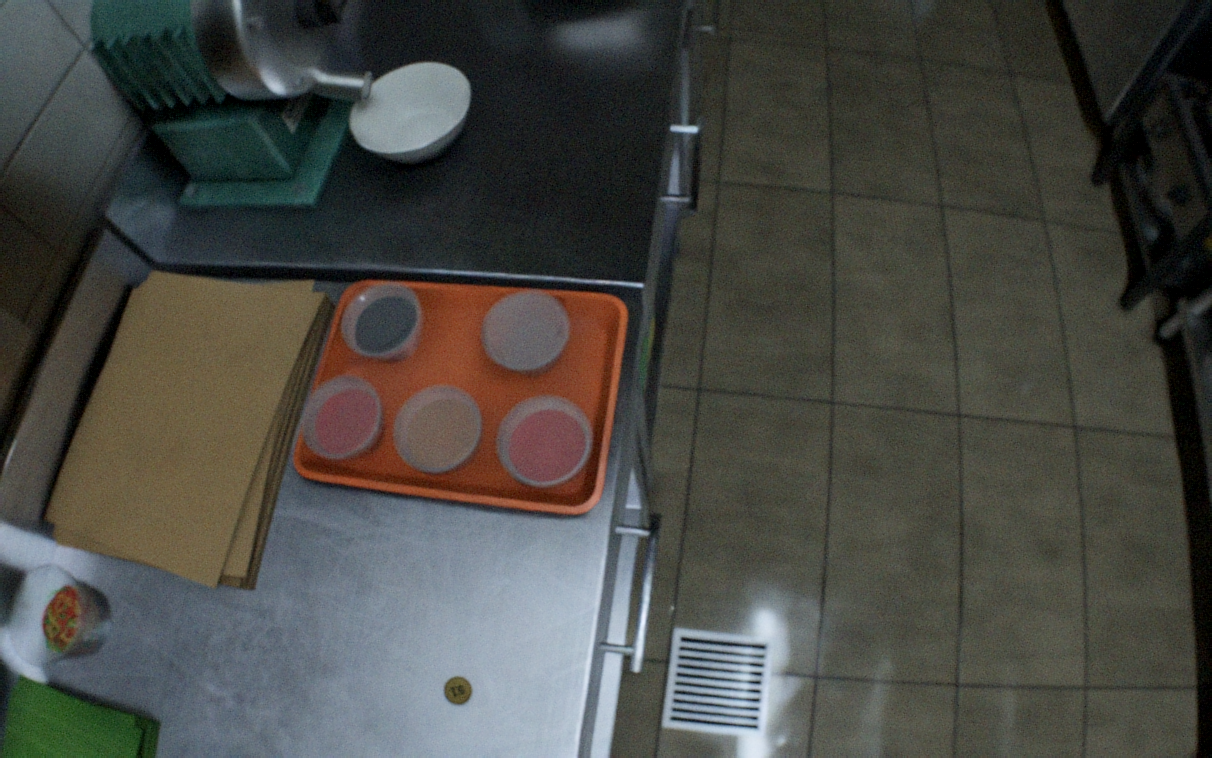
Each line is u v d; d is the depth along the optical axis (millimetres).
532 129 756
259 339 646
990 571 1367
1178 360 1513
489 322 671
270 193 733
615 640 1186
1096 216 1691
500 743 526
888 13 2037
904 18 2025
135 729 508
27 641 567
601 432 601
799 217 1734
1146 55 1423
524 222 705
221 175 733
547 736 527
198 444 608
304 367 649
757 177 1791
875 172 1779
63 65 560
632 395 653
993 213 1709
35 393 575
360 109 723
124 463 607
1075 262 1638
